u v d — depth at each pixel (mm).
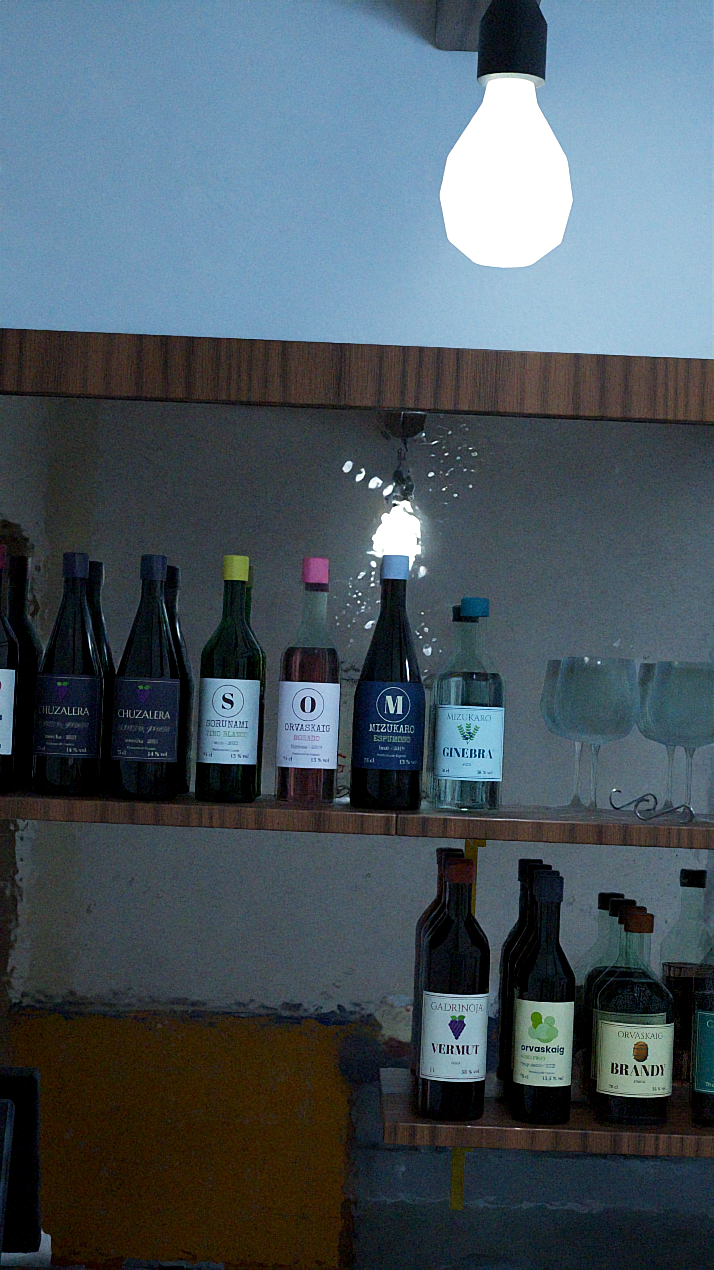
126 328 3098
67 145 3104
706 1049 2881
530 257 1482
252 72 3107
